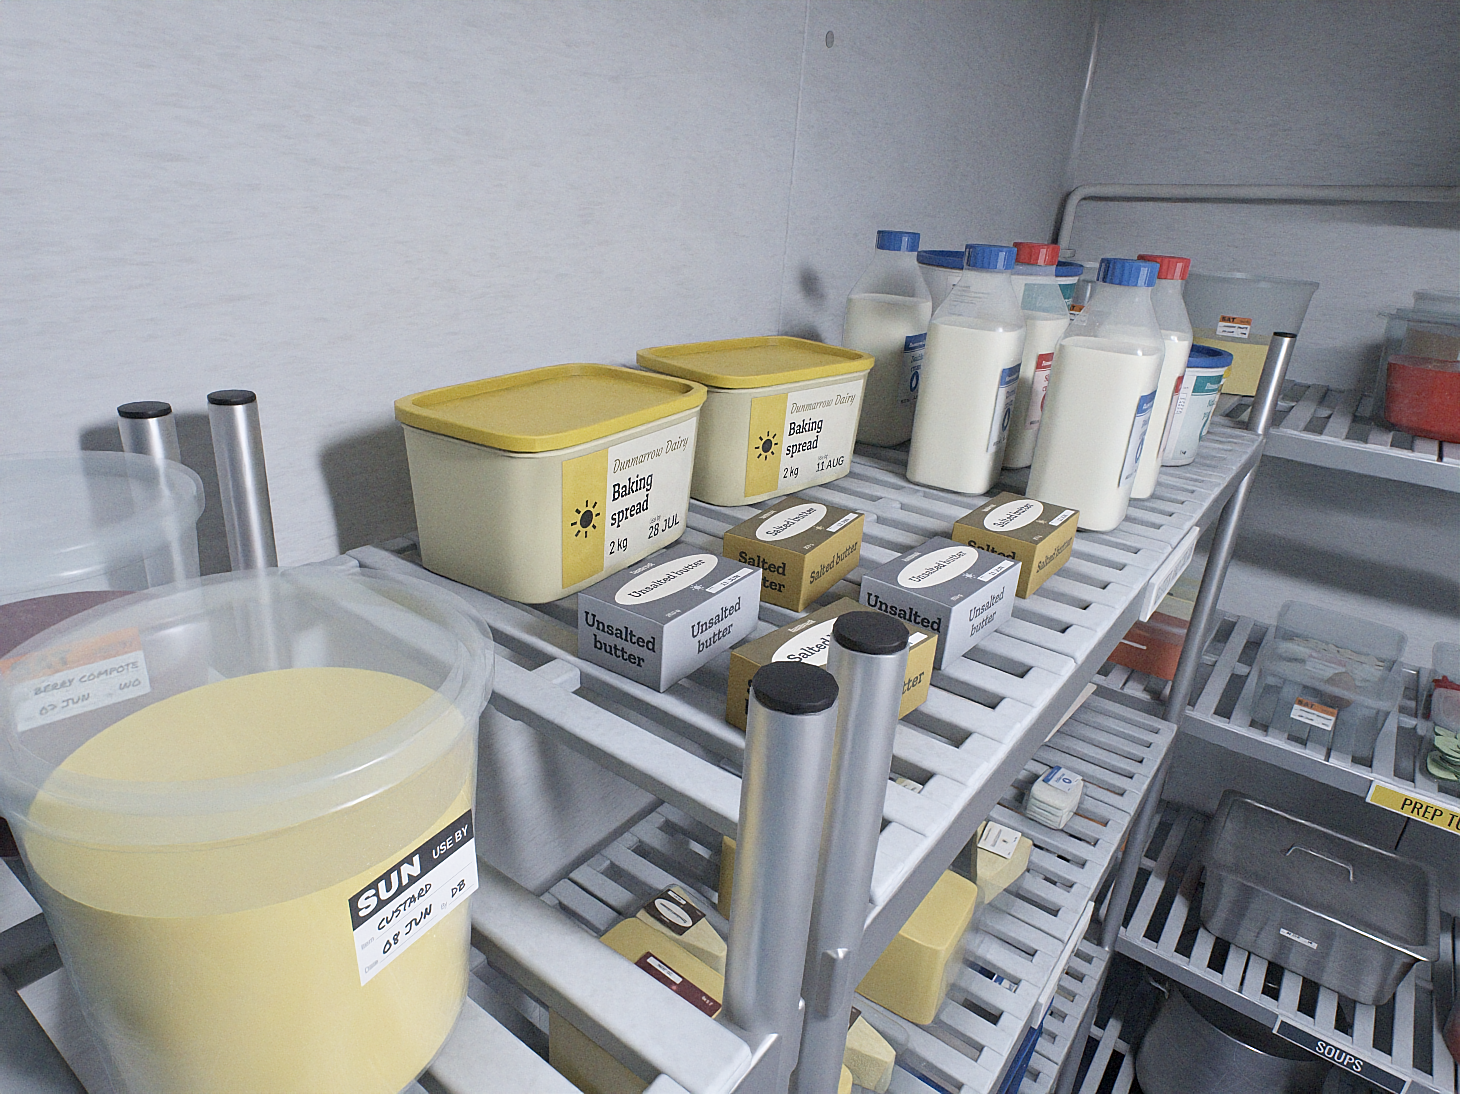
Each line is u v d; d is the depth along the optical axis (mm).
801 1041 364
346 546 689
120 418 493
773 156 983
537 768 945
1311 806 1757
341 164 605
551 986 314
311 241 603
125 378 537
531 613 874
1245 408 1647
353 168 613
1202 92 1561
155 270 534
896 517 779
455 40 647
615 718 467
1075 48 1601
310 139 585
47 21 463
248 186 562
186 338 558
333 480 665
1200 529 879
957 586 546
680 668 500
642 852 1043
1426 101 1393
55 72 471
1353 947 1391
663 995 312
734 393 730
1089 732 1293
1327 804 1739
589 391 677
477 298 723
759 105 940
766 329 1064
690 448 676
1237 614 1746
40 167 477
